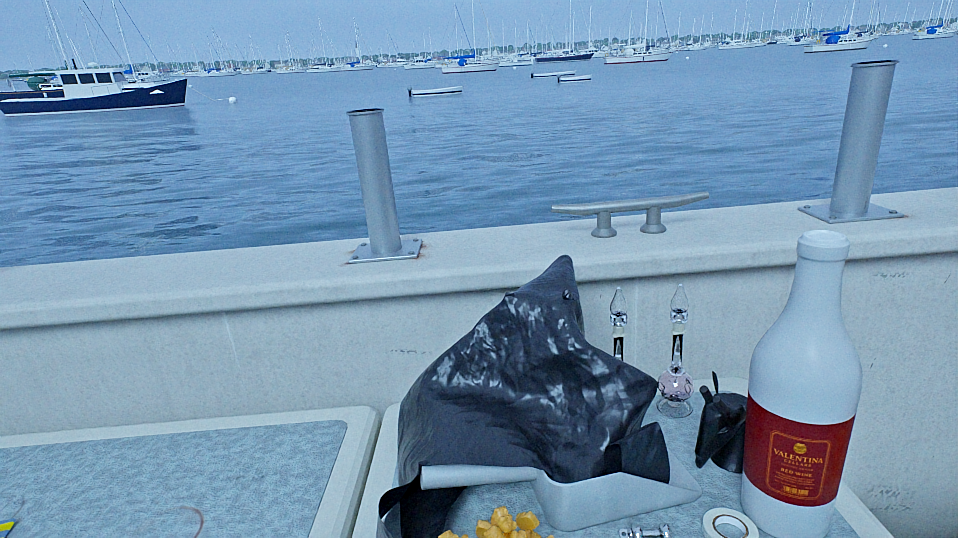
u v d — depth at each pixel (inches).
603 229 34.16
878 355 34.51
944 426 36.48
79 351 33.87
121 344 33.73
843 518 20.36
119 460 27.28
